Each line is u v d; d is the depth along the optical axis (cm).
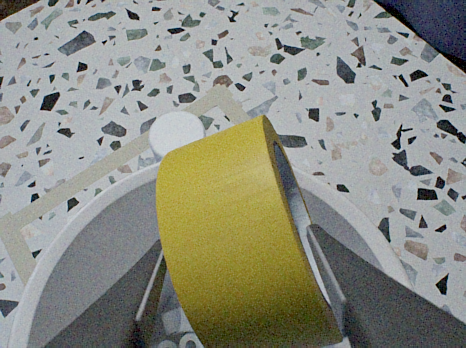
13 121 65.8
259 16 73.8
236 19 73.7
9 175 61.4
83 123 65.0
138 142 63.0
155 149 40.9
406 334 9.2
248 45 70.9
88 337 10.3
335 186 58.6
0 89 68.9
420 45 69.5
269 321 14.3
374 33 71.0
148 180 31.3
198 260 14.2
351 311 10.5
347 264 12.7
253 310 14.1
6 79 69.8
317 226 15.9
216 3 75.7
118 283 13.0
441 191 57.6
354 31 71.4
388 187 58.2
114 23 74.5
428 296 51.3
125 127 64.4
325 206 30.3
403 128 62.3
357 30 71.5
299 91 66.1
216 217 14.3
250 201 14.1
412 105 64.1
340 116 63.7
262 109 64.9
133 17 75.0
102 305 11.8
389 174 59.0
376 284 11.4
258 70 68.4
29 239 56.8
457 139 61.1
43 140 63.9
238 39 71.6
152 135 41.7
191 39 72.0
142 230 36.5
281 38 71.3
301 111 64.4
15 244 56.5
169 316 48.5
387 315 10.0
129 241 36.2
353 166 59.8
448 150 60.4
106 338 10.2
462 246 54.0
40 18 76.0
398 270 26.9
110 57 70.9
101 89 67.9
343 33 71.3
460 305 50.7
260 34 71.9
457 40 65.5
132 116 65.3
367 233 28.4
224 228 14.2
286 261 13.6
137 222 35.0
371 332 9.4
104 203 30.5
